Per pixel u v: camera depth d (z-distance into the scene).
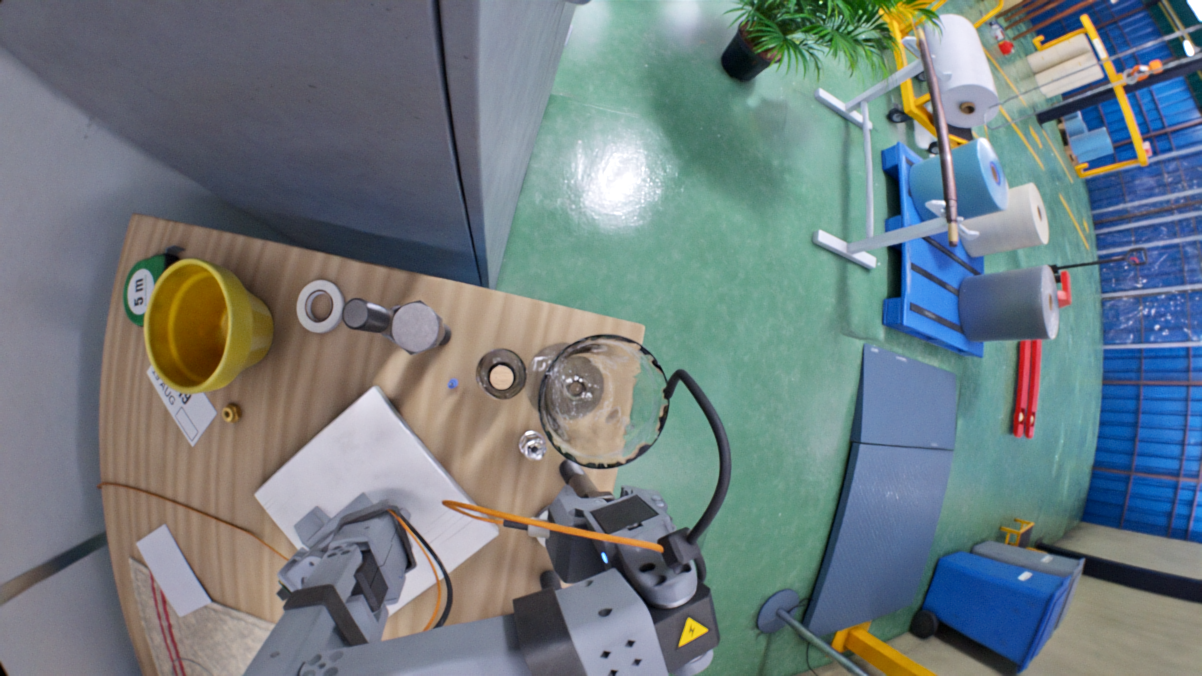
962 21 1.379
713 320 1.438
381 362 0.329
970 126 1.643
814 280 1.591
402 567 0.242
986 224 1.609
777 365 1.514
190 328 0.234
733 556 1.432
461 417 0.348
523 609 0.121
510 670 0.104
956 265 1.772
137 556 0.214
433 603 0.327
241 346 0.225
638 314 1.357
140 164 0.283
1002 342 2.198
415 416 0.336
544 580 0.344
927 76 1.106
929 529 1.750
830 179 1.661
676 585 0.124
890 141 1.848
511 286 1.243
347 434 0.302
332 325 0.309
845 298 1.644
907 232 1.286
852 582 1.549
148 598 0.208
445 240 0.492
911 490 1.682
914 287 1.620
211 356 0.253
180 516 0.247
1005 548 1.900
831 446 1.590
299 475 0.286
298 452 0.288
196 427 0.263
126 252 0.235
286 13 0.109
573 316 0.381
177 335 0.217
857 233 1.693
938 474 1.767
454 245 0.511
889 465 1.621
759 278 1.505
